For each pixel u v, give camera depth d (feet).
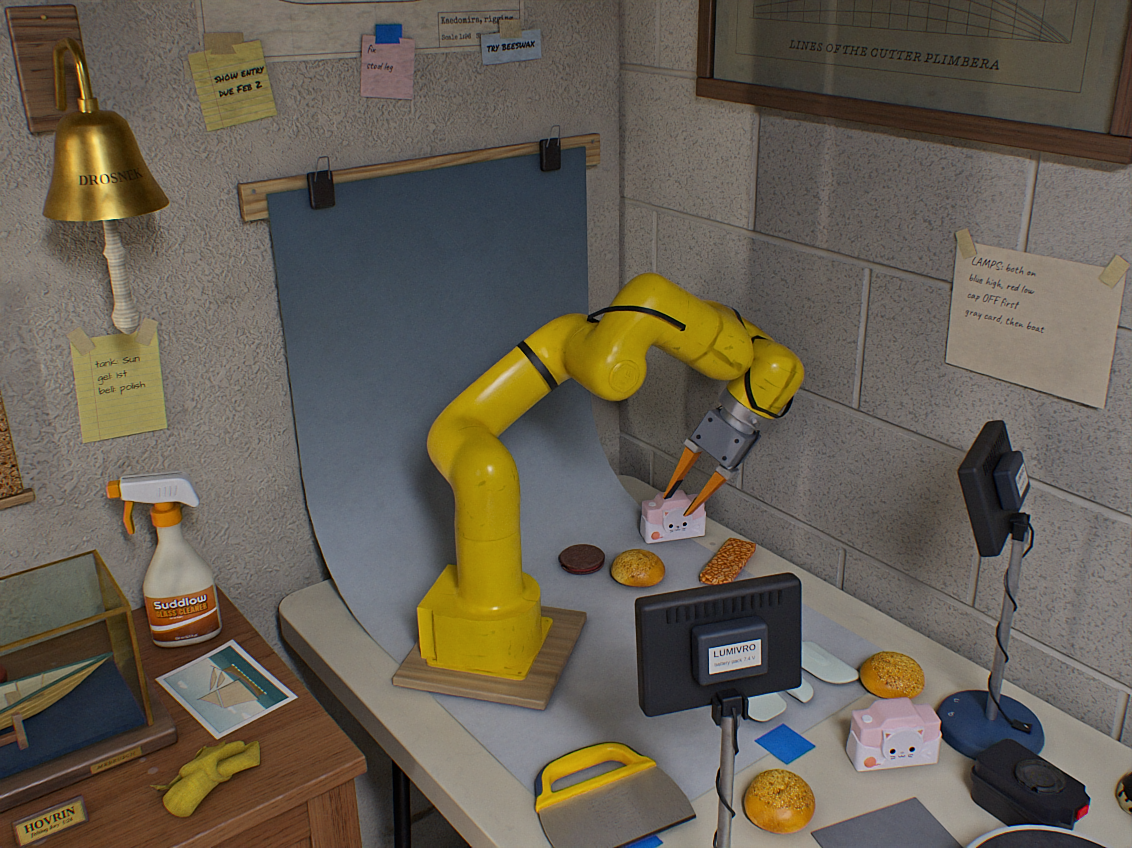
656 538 5.450
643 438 6.089
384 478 5.220
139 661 3.795
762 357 4.702
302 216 4.605
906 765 3.990
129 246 4.293
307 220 4.624
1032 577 4.298
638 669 2.933
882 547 4.883
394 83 4.758
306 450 4.937
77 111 3.660
